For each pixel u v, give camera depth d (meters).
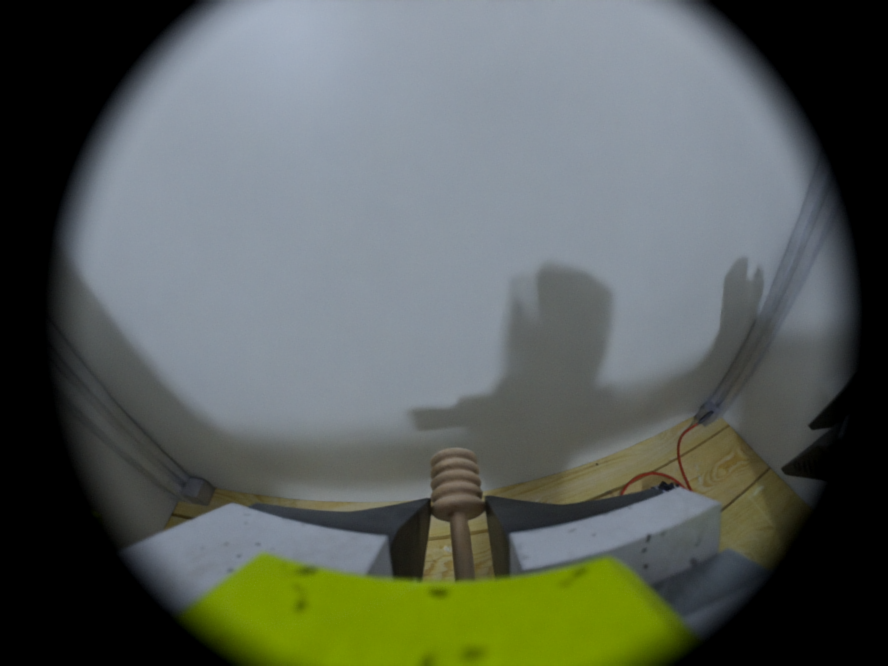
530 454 0.308
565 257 0.179
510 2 0.085
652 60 0.103
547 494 0.331
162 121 0.081
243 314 0.161
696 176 0.153
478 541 0.277
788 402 0.236
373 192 0.140
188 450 0.235
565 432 0.296
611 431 0.325
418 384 0.216
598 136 0.135
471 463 0.093
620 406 0.294
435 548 0.269
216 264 0.139
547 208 0.159
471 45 0.100
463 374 0.218
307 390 0.204
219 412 0.205
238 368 0.183
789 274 0.222
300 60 0.089
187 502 0.250
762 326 0.278
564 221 0.165
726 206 0.170
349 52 0.093
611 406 0.288
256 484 0.285
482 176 0.144
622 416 0.310
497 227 0.162
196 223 0.121
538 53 0.104
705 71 0.104
